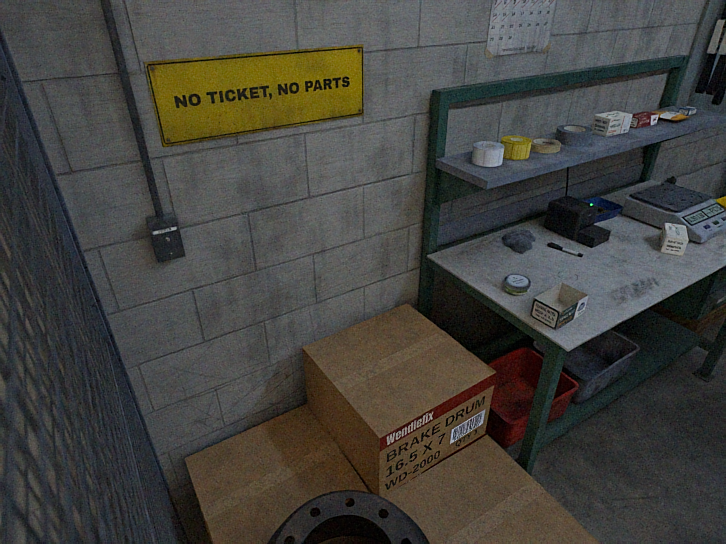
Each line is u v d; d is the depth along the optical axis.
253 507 1.457
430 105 1.585
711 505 1.898
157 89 1.131
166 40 1.100
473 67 1.609
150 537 0.775
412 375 1.531
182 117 1.188
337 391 1.491
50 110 1.043
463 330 2.291
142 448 1.331
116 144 1.141
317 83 1.336
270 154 1.362
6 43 0.889
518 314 1.499
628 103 2.175
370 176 1.585
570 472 2.030
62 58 1.014
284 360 1.753
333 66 1.338
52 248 0.768
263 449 1.637
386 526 1.129
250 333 1.613
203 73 1.168
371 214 1.661
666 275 1.689
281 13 1.207
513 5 1.578
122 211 1.217
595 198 2.172
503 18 1.580
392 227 1.741
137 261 1.296
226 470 1.568
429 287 1.924
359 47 1.354
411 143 1.614
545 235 1.959
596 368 2.250
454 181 1.608
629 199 2.067
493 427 1.883
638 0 1.898
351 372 1.545
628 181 2.443
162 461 1.660
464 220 1.902
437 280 2.016
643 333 2.476
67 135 1.081
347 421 1.497
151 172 1.184
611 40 1.920
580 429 2.223
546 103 1.882
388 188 1.649
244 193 1.373
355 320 1.859
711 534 1.799
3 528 0.374
